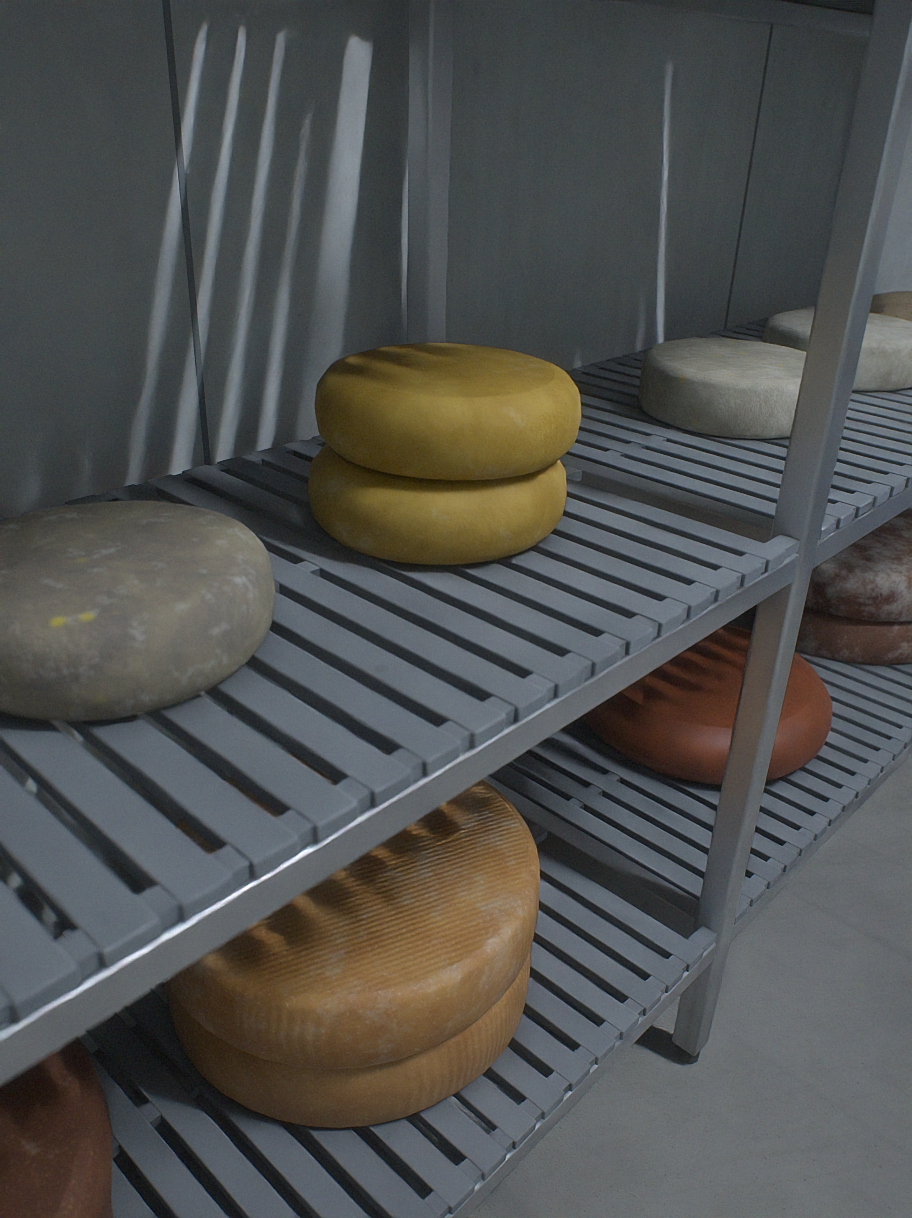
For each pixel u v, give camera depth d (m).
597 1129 1.007
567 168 1.145
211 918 0.432
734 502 0.845
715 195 1.385
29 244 0.743
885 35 0.627
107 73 0.741
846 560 1.405
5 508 0.800
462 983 0.740
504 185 1.081
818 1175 0.971
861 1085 1.061
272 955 0.742
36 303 0.762
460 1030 0.766
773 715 0.865
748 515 0.825
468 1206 0.754
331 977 0.726
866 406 1.119
